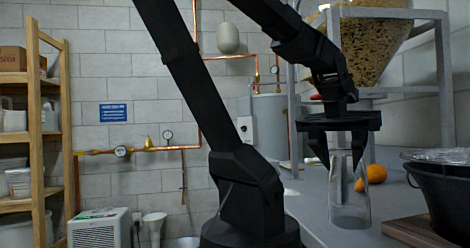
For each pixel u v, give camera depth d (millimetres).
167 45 252
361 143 430
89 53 2044
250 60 2262
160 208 2113
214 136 283
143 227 2088
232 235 285
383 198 673
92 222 1695
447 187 354
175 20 240
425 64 934
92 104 2041
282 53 415
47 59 1993
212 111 263
